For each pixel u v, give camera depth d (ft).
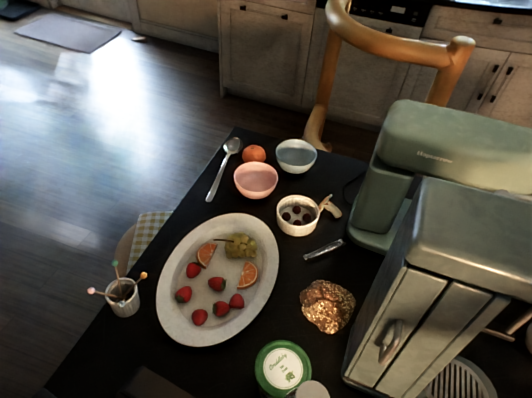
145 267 3.095
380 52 5.025
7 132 8.695
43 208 7.355
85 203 7.479
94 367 2.594
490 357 2.769
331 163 4.004
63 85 9.974
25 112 9.184
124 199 7.589
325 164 3.990
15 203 7.404
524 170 2.477
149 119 9.265
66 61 10.708
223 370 2.611
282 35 8.342
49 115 9.162
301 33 8.146
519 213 1.640
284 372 2.262
